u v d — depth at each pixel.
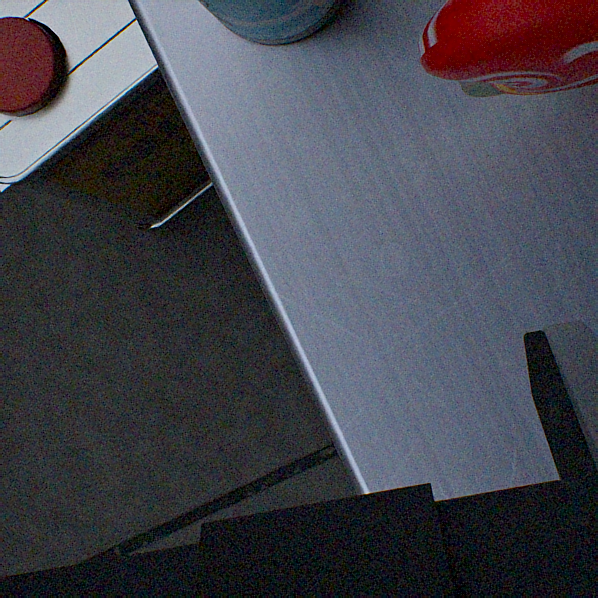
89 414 1.355
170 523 1.345
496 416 0.453
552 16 0.348
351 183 0.461
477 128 0.456
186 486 1.341
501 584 0.093
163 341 1.348
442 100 0.458
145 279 1.352
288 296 0.462
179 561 0.101
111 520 1.349
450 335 0.455
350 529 0.098
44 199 1.367
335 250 0.461
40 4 1.011
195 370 1.343
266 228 0.464
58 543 1.354
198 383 1.342
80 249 1.361
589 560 0.094
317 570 0.094
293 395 1.330
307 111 0.463
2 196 1.372
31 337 1.364
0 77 0.995
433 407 0.455
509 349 0.453
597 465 0.138
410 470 0.455
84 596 0.099
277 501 1.329
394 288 0.458
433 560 0.093
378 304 0.458
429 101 0.458
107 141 1.058
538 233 0.453
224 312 1.341
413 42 0.460
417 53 0.459
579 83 0.378
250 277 1.339
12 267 1.369
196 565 0.100
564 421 0.145
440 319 0.456
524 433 0.451
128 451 1.349
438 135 0.458
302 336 0.461
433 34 0.362
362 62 0.462
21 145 1.009
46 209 1.366
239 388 1.337
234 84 0.467
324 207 0.462
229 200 0.466
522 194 0.454
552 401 0.149
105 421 1.352
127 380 1.351
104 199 1.172
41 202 1.367
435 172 0.457
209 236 1.345
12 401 1.365
